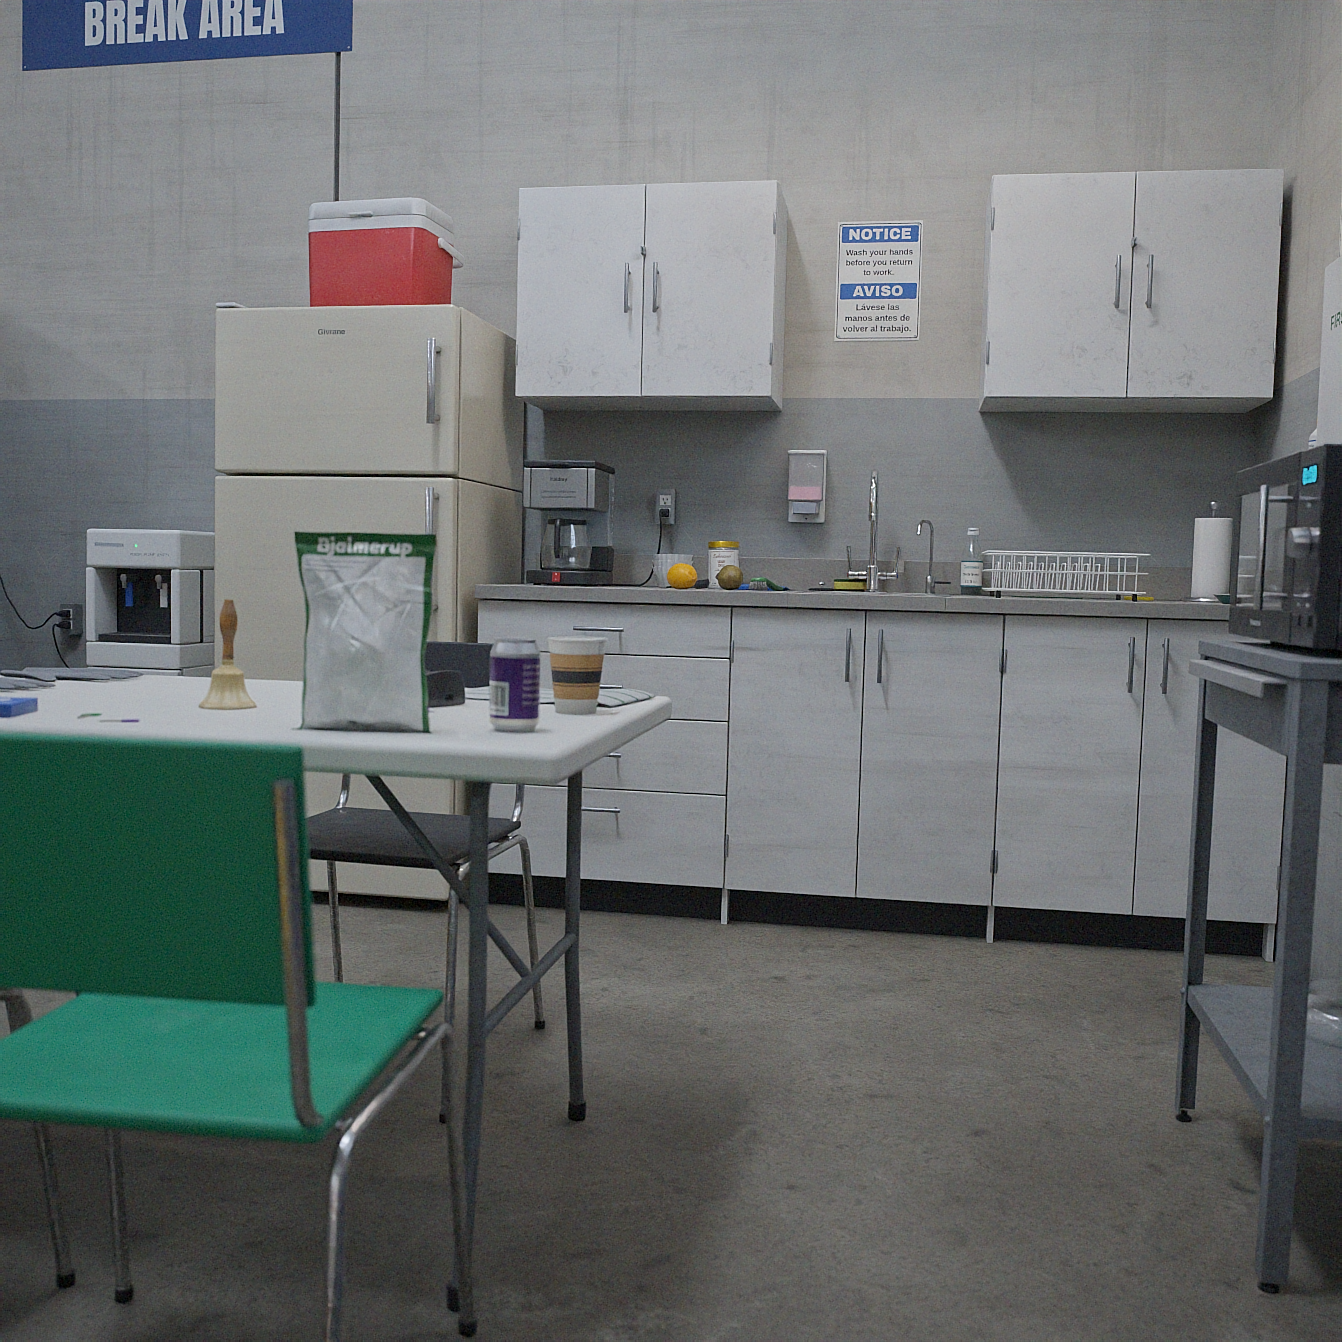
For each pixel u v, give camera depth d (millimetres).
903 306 3990
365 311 3569
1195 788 2317
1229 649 2092
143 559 4044
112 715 1812
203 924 1153
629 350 3837
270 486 3653
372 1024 1452
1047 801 3433
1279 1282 1775
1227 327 3540
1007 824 3455
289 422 3630
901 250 3979
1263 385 3533
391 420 3577
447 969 2296
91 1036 1390
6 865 1164
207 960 1160
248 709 1930
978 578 3910
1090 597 3932
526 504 3771
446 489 3562
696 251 3783
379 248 3768
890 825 3511
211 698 1925
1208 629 3332
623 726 1912
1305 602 1811
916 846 3502
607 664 3620
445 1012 2291
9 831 1156
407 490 3582
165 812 1135
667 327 3813
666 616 3581
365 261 3782
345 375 3592
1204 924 2346
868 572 3946
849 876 3540
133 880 1152
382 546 1691
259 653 3693
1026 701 3425
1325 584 1763
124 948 1167
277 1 4280
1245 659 1990
